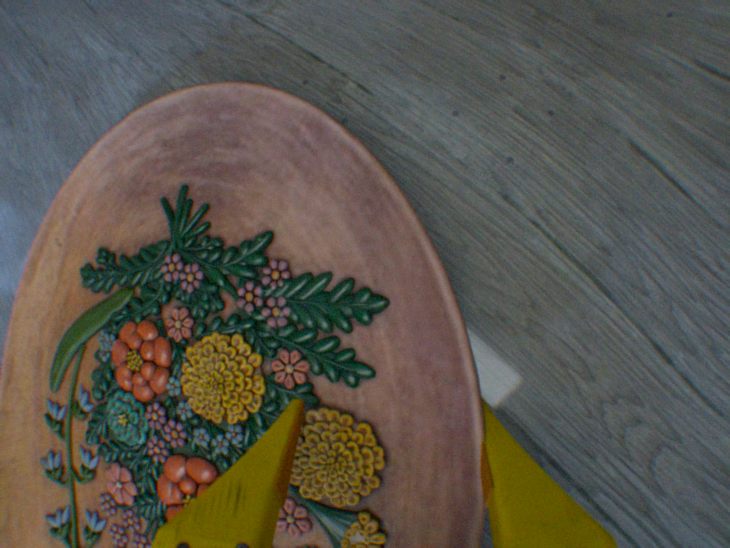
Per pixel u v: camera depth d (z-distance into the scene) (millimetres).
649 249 161
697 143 161
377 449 161
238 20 245
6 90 321
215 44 246
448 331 149
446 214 189
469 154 190
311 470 167
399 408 162
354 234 177
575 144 178
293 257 190
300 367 178
